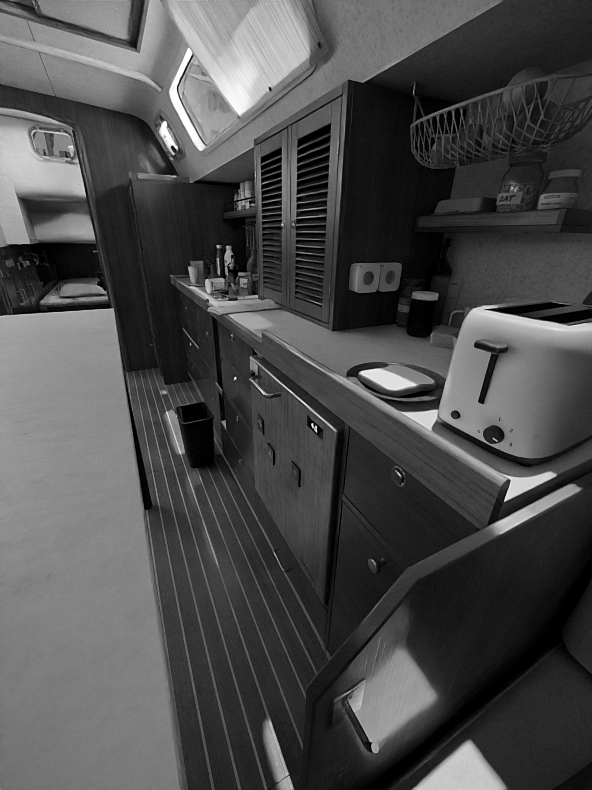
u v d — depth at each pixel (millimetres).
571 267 811
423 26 663
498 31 627
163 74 1740
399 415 490
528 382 400
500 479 364
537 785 488
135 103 2232
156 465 1869
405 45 712
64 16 1353
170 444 2058
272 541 1259
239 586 1234
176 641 1064
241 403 1301
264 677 981
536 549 406
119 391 589
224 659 1021
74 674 211
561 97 771
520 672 635
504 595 420
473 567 335
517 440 425
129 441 448
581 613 591
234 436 1505
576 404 410
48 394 573
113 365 703
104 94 2134
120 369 683
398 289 1103
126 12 1300
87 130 2375
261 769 812
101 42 1552
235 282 2286
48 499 348
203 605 1168
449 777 495
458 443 487
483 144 710
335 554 795
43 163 2906
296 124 1018
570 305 511
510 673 636
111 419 500
